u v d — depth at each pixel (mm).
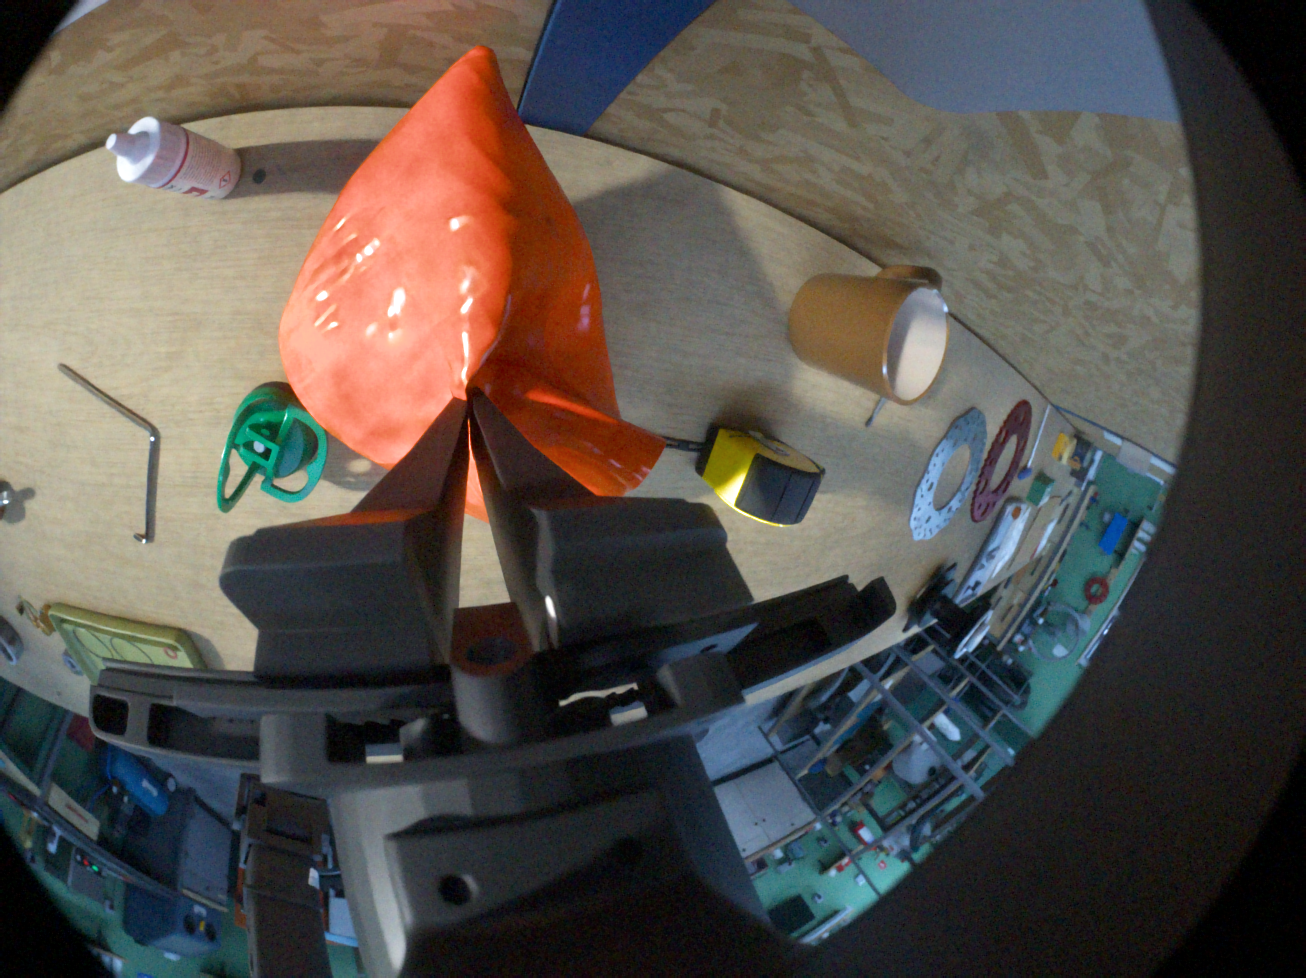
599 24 82
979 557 733
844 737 2243
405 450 149
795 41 76
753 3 64
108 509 133
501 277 101
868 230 233
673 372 265
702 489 318
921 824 1451
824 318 243
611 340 240
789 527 382
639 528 55
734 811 2889
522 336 141
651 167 200
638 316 239
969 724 1647
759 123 139
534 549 63
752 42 83
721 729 2611
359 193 103
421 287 103
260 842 125
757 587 406
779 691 568
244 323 151
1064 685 2139
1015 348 370
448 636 76
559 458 136
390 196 99
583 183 193
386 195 100
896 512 463
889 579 547
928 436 423
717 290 250
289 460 177
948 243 190
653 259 227
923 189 141
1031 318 237
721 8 69
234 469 178
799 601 84
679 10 71
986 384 444
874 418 357
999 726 2454
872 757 3546
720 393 285
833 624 81
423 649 51
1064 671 2180
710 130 159
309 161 131
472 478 135
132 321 111
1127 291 101
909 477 442
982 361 417
